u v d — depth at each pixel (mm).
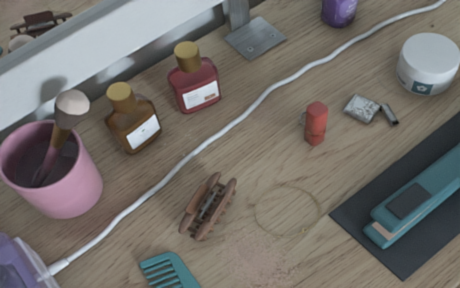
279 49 770
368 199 657
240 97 739
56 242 664
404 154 684
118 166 705
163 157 706
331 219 653
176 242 654
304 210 660
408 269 615
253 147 703
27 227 675
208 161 699
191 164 699
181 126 725
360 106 710
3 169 614
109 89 625
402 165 674
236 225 658
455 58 683
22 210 686
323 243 640
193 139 715
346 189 668
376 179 668
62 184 597
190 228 653
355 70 745
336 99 727
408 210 582
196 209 641
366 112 705
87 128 734
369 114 704
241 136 712
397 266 618
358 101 714
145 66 801
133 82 762
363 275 619
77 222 674
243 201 671
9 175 627
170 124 727
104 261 649
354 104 712
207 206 641
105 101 751
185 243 652
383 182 666
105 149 717
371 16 786
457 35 761
